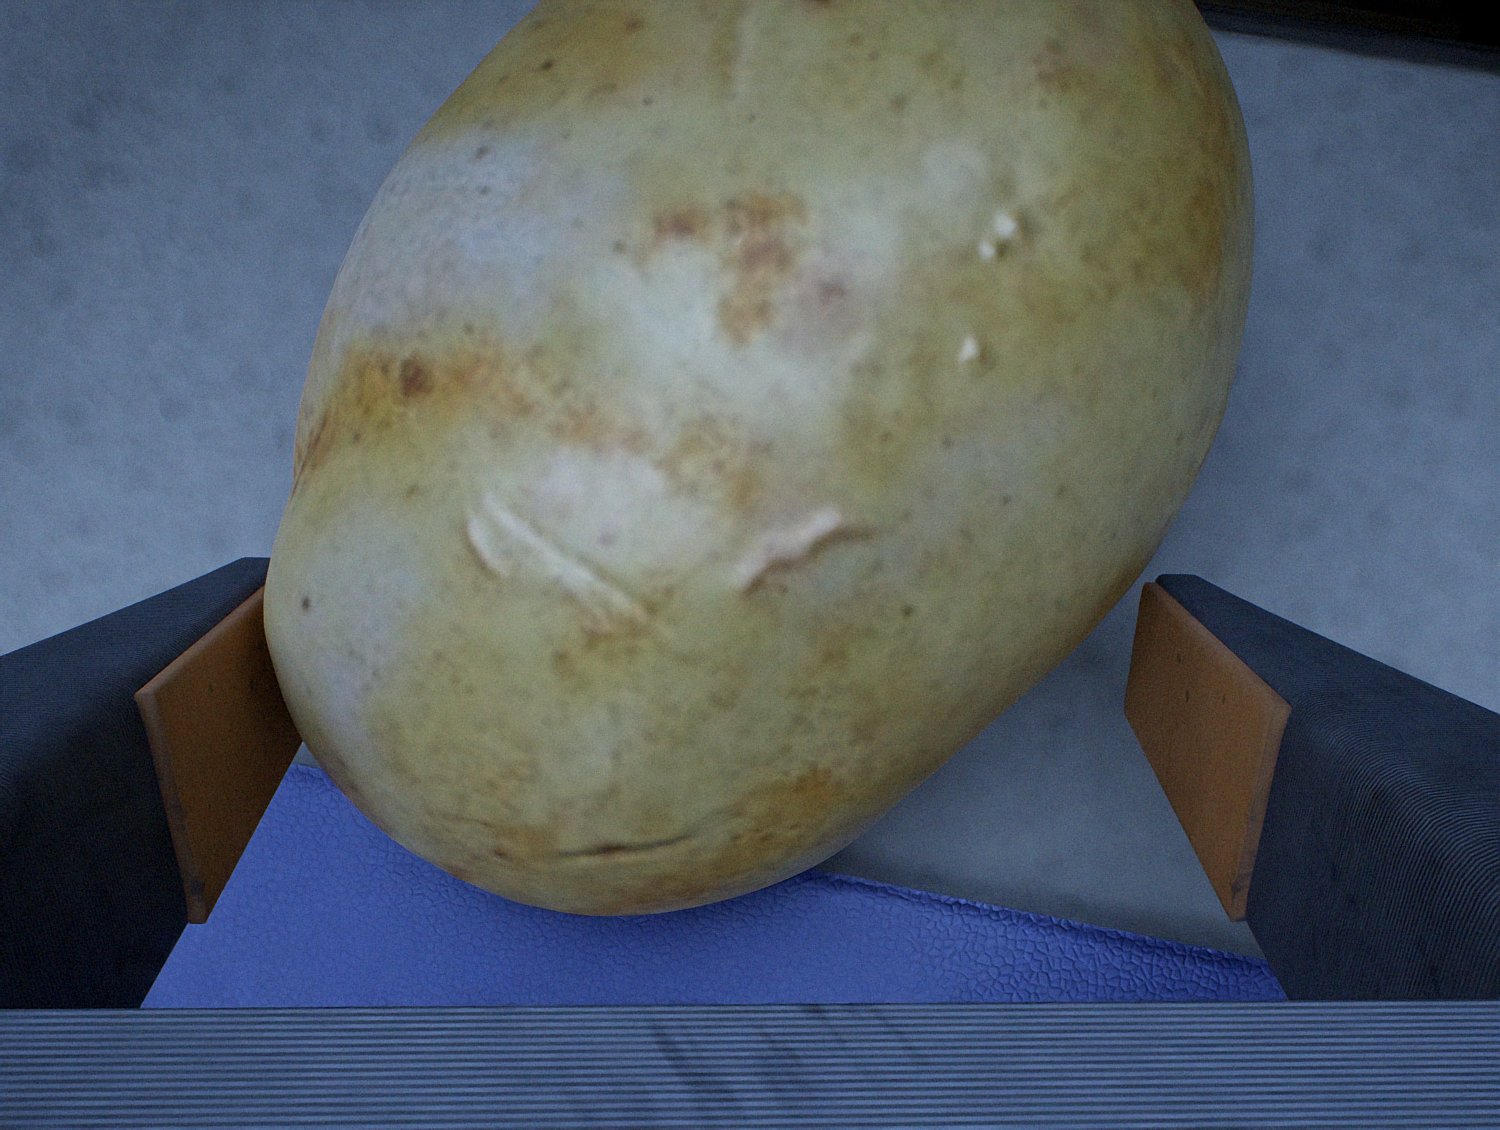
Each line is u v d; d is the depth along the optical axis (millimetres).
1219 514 144
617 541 90
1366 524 145
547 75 90
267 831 141
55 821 77
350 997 141
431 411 91
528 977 141
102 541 144
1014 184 87
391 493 92
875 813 112
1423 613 145
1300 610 145
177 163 143
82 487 144
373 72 143
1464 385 144
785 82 86
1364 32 293
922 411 90
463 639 93
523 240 88
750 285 86
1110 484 99
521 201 88
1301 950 92
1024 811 145
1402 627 145
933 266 87
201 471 144
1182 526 144
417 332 91
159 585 144
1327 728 89
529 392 90
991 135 86
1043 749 145
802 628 94
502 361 90
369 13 143
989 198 87
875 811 112
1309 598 145
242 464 144
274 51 143
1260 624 109
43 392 143
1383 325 144
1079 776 145
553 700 94
